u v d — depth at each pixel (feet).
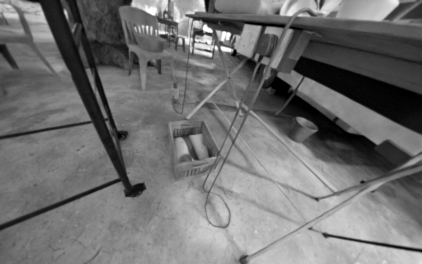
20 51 5.538
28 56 5.319
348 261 2.083
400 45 0.480
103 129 1.145
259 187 2.881
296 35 0.782
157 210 2.091
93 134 2.966
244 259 1.789
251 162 3.436
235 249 1.916
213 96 6.363
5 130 2.492
